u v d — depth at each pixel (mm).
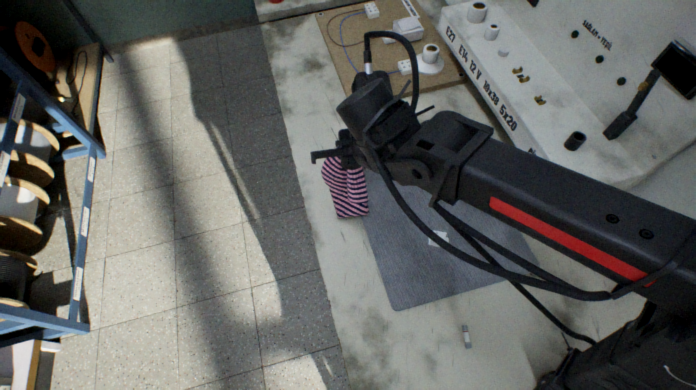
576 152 621
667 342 244
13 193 1417
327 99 911
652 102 554
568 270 657
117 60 2366
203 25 2383
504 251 310
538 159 293
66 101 1959
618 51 587
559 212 262
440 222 714
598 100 648
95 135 2034
